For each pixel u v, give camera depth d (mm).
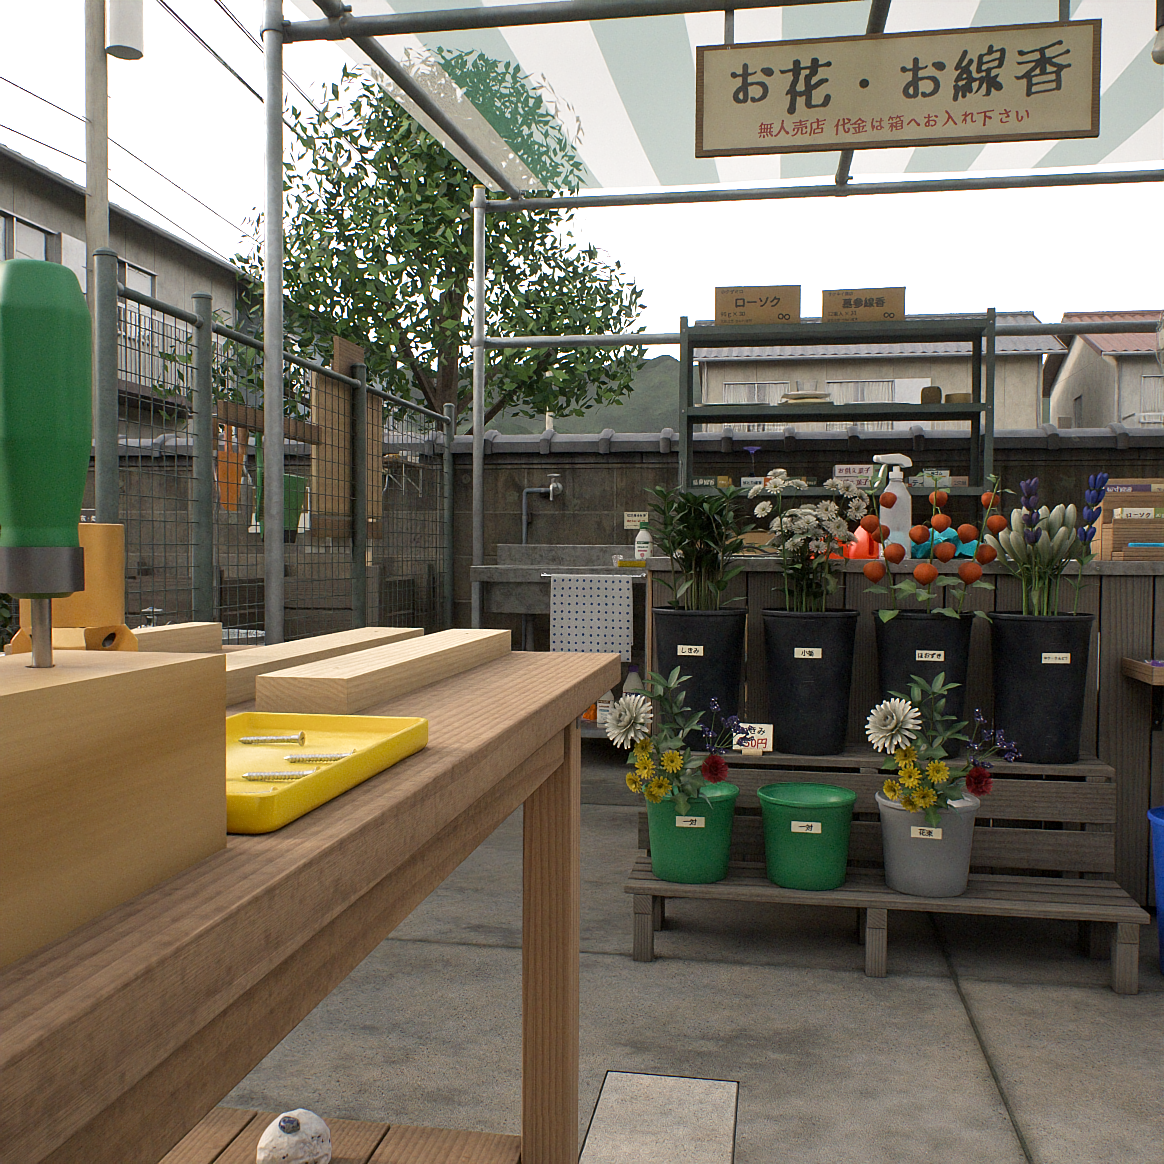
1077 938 2547
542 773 1003
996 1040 2011
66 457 349
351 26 2909
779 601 2811
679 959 2400
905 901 2292
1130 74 3427
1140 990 2246
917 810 2168
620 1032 2035
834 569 2777
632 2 2786
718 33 3108
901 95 2700
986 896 2328
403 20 2885
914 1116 1739
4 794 290
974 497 4627
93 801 328
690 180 4783
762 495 4462
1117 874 2696
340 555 5205
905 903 2292
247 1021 443
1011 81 2658
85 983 280
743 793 2579
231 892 354
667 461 4918
